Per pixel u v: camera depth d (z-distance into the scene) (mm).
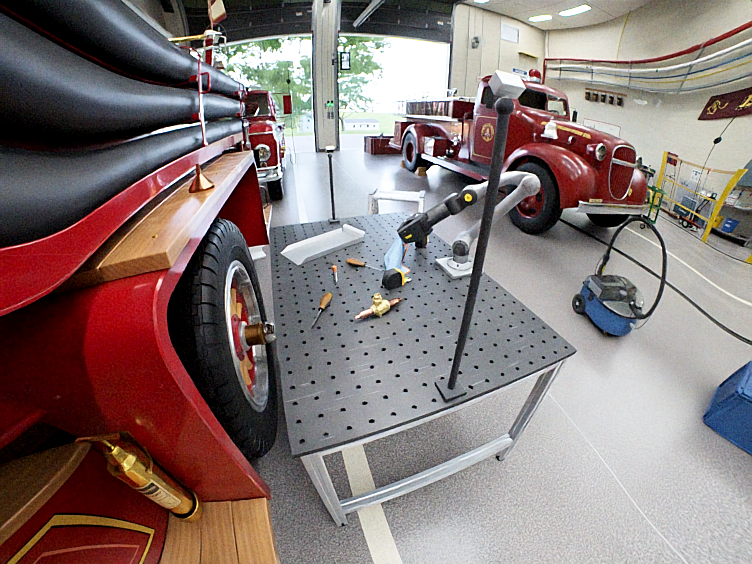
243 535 551
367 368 759
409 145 6792
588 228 4097
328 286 1086
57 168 261
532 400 993
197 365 697
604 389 1575
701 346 1823
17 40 249
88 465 365
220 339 761
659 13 5566
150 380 360
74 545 336
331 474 1180
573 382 1638
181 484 526
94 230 309
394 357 796
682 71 5379
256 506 631
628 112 7461
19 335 274
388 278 1046
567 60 8928
